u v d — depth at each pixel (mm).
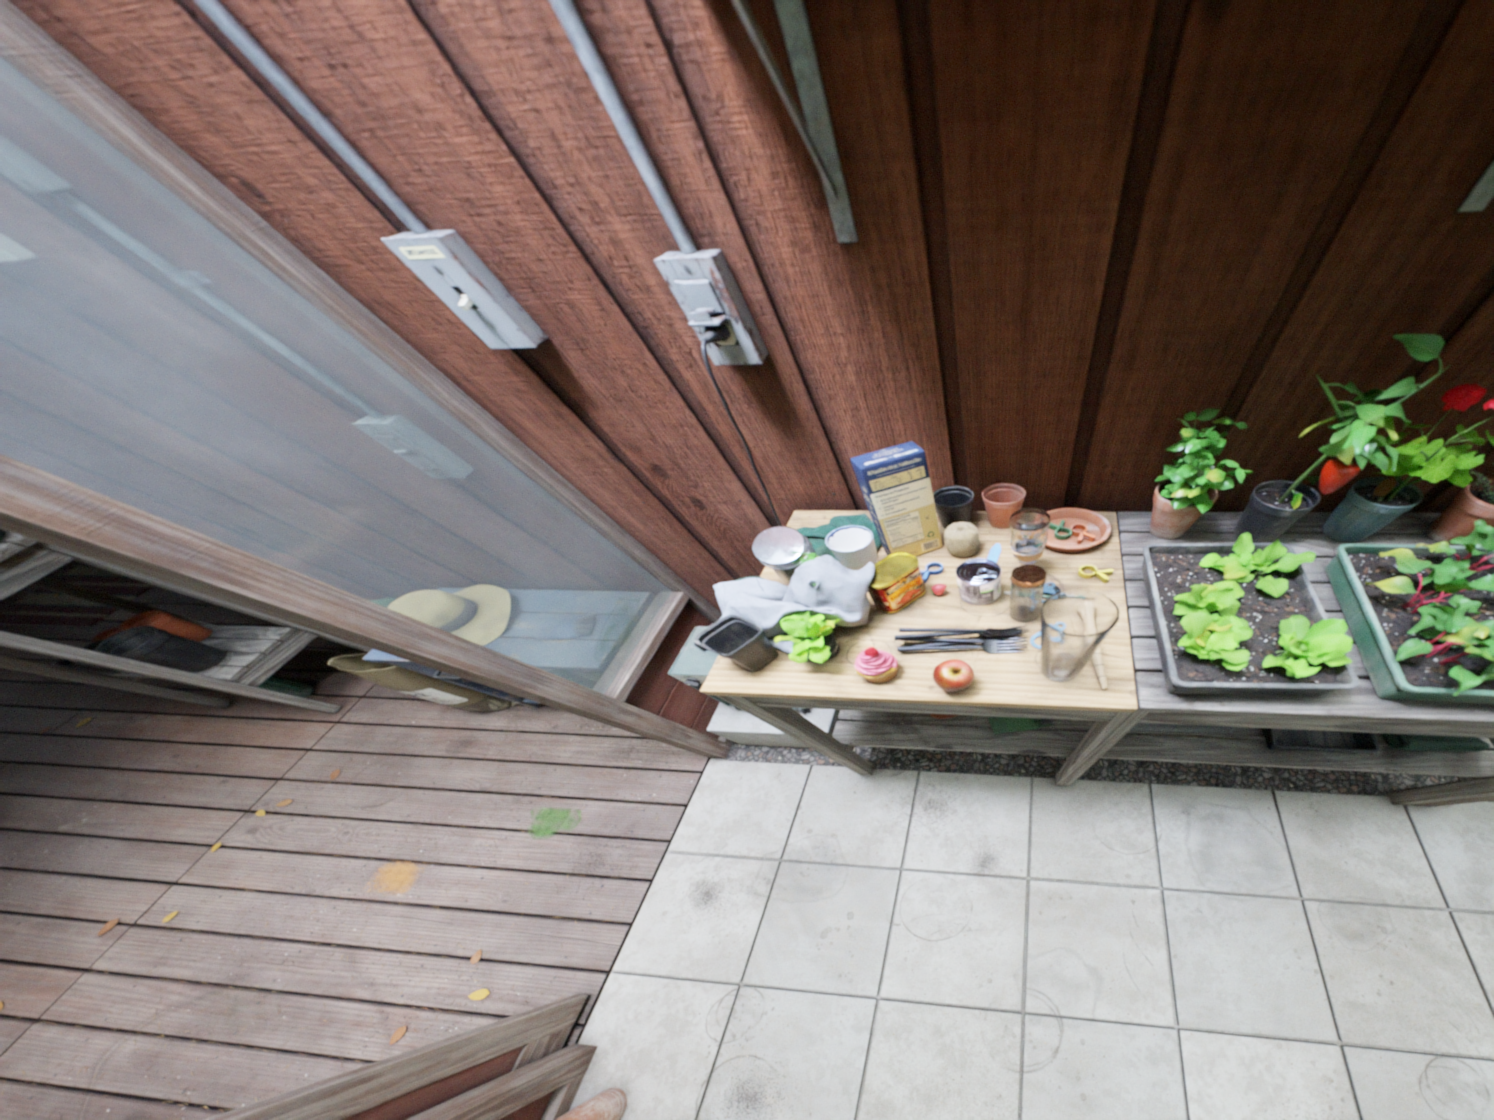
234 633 1502
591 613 1200
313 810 1408
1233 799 1274
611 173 458
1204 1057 969
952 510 756
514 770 1451
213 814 1418
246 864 1323
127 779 1507
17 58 392
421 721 1577
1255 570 672
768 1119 950
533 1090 893
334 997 1132
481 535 1063
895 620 703
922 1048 1002
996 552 776
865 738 1126
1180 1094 939
